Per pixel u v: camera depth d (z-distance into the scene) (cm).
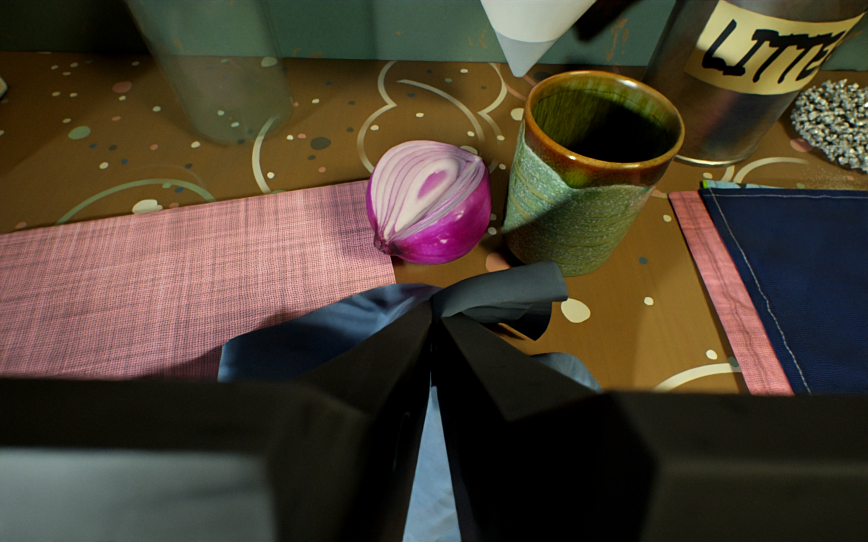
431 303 9.7
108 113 33.5
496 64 38.1
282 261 25.6
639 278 25.7
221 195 28.9
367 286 24.7
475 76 37.1
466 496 6.5
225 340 22.7
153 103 34.3
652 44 36.6
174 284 24.6
